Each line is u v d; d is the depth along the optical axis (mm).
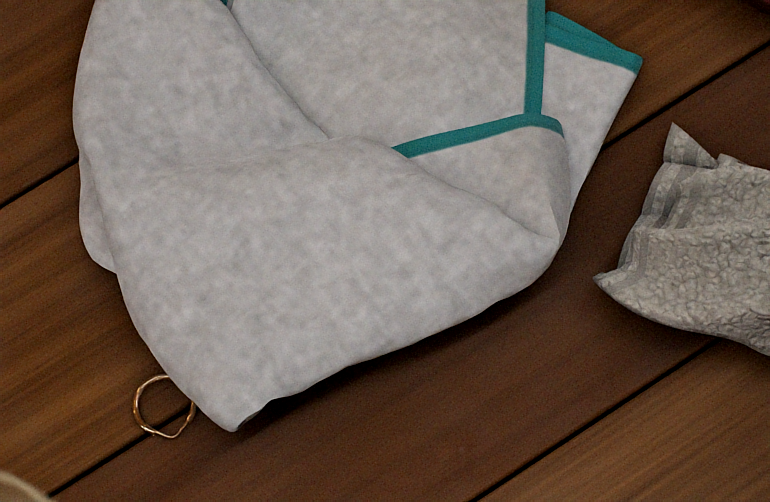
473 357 637
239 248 618
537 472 625
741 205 623
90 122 639
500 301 643
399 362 636
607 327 640
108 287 644
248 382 606
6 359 637
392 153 628
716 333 620
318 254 616
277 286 615
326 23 663
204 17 646
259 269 617
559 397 633
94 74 648
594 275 645
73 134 661
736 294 613
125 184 628
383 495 623
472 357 637
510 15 664
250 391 605
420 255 614
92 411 632
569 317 641
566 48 661
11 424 630
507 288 619
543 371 635
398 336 613
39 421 631
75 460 627
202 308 614
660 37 671
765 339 619
